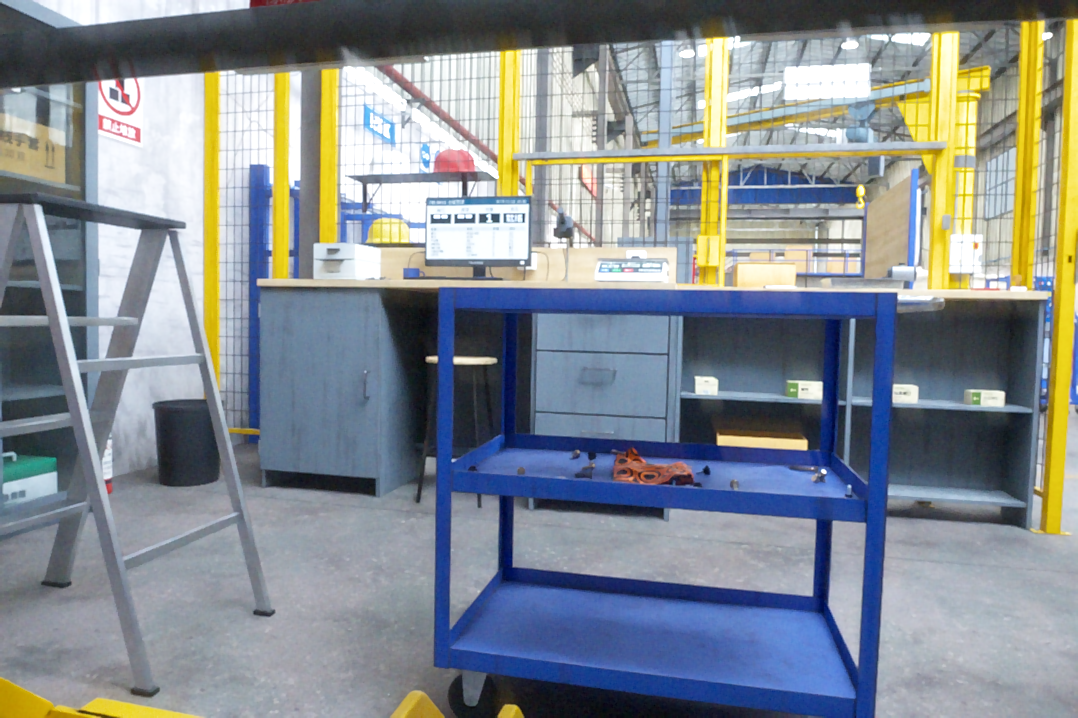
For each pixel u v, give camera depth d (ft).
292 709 4.417
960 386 9.594
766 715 4.469
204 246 12.360
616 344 8.878
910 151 9.816
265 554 7.307
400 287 9.446
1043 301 8.627
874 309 3.556
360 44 0.829
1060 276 8.458
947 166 9.682
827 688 3.982
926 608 6.236
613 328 8.877
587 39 0.769
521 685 4.791
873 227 20.119
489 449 5.115
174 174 11.633
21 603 5.880
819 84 10.093
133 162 10.767
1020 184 9.525
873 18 0.704
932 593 6.596
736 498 3.750
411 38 0.814
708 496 3.782
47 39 0.929
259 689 4.644
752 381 10.208
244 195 13.465
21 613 5.684
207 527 5.404
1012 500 8.951
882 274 18.971
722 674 4.129
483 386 11.121
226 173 12.290
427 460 12.420
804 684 4.025
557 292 3.916
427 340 11.295
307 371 9.859
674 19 0.748
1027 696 4.726
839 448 9.535
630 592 5.364
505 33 0.789
